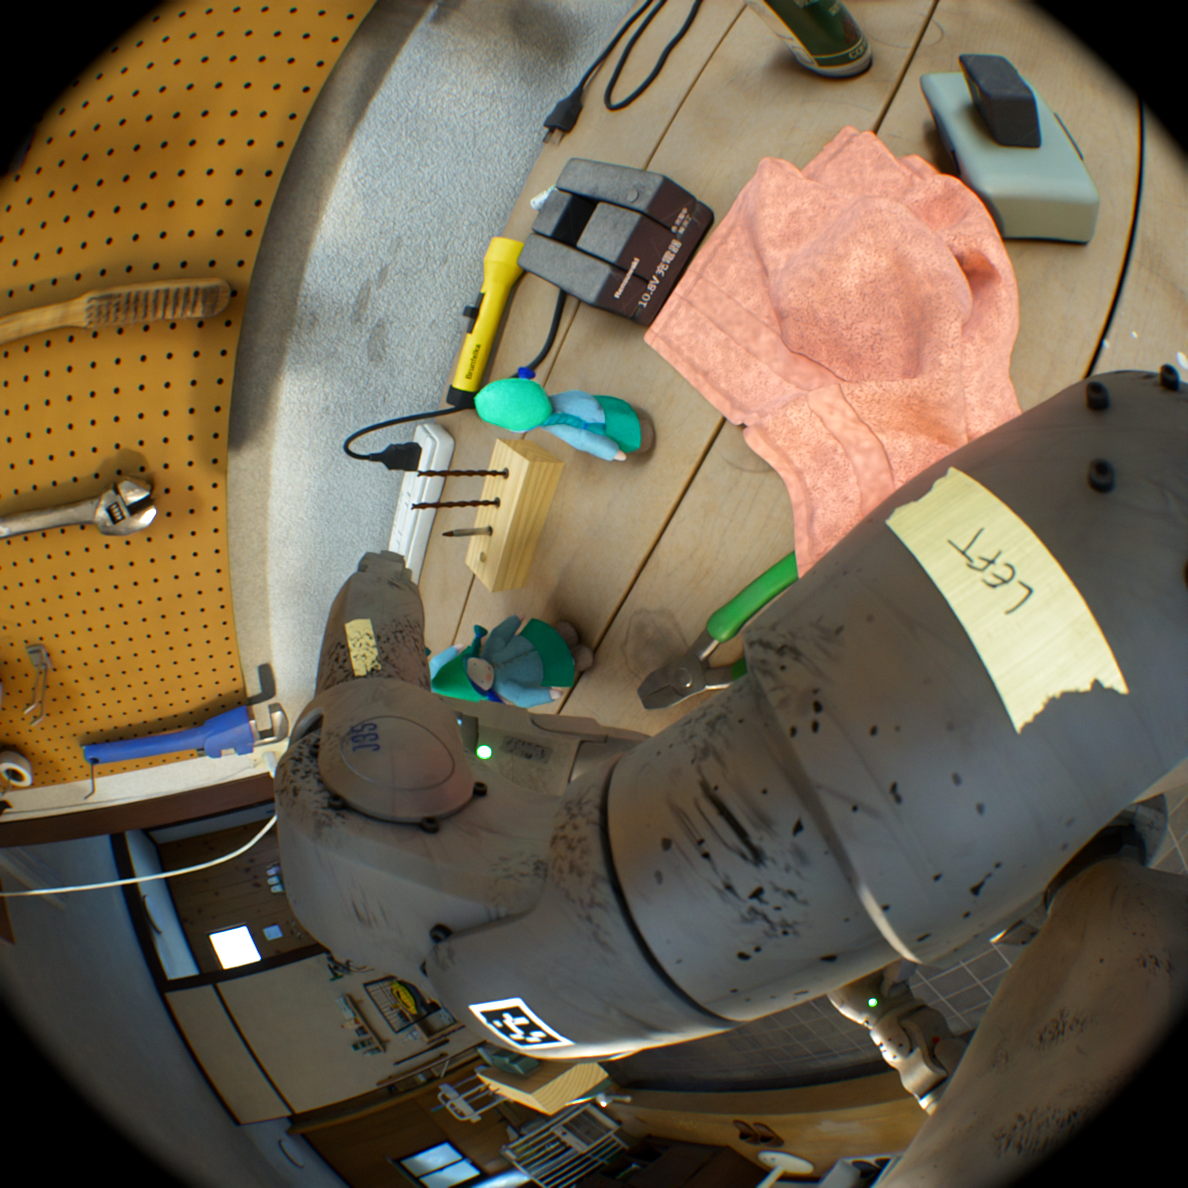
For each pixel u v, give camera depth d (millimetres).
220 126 134
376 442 464
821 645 56
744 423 224
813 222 175
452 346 443
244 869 4099
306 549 489
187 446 302
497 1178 2026
